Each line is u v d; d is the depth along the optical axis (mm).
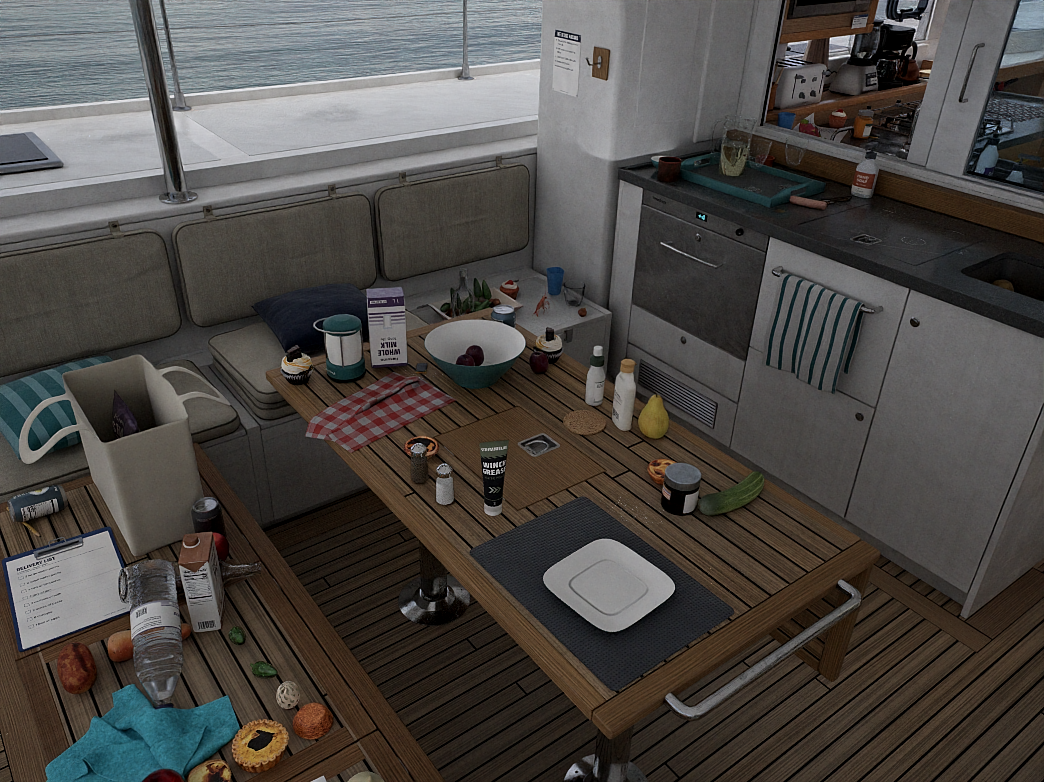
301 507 2779
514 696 2219
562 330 3169
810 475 2818
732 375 2968
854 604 1514
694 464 1856
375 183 3068
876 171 2862
